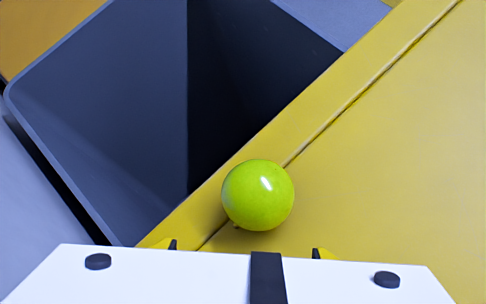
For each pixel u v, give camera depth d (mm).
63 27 885
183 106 1075
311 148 268
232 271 112
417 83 271
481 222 233
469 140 251
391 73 277
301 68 803
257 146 275
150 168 1140
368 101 272
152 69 935
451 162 248
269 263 115
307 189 258
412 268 120
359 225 244
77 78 826
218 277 109
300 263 119
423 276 116
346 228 245
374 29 291
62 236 553
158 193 1234
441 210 239
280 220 233
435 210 240
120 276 106
